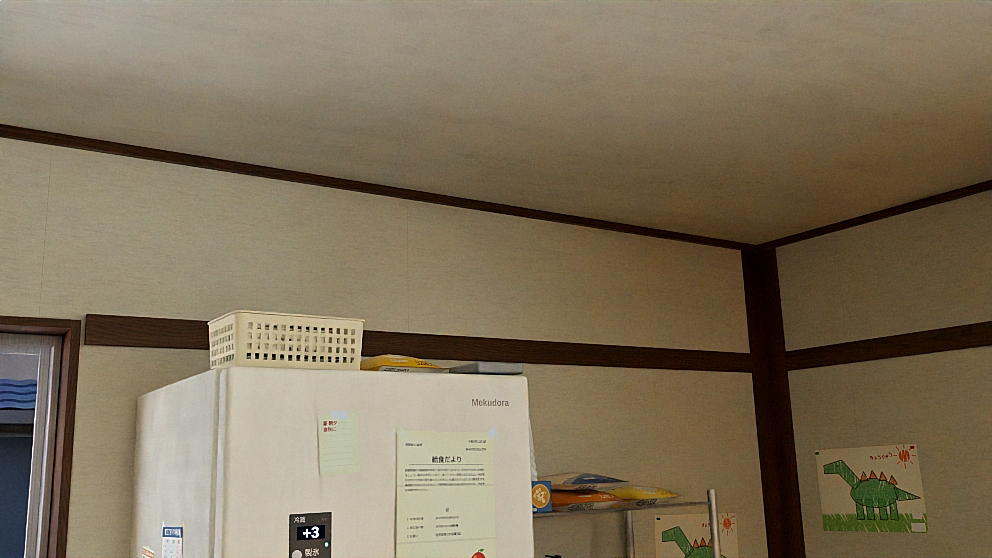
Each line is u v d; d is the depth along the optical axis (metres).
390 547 1.560
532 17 1.573
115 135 2.055
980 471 2.589
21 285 1.946
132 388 2.034
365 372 1.600
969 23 1.649
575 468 2.693
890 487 2.819
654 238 3.068
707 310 3.148
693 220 2.962
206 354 2.141
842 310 3.024
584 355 2.780
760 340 3.262
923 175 2.557
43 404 2.066
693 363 3.042
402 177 2.422
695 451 2.986
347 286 2.384
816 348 3.084
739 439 3.115
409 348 2.440
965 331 2.650
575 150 2.256
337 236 2.395
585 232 2.895
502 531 1.694
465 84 1.842
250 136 2.089
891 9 1.587
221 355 1.644
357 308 2.388
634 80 1.850
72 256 2.015
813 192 2.688
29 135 1.994
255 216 2.276
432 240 2.561
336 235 2.394
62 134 2.034
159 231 2.134
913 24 1.646
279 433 1.487
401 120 2.022
